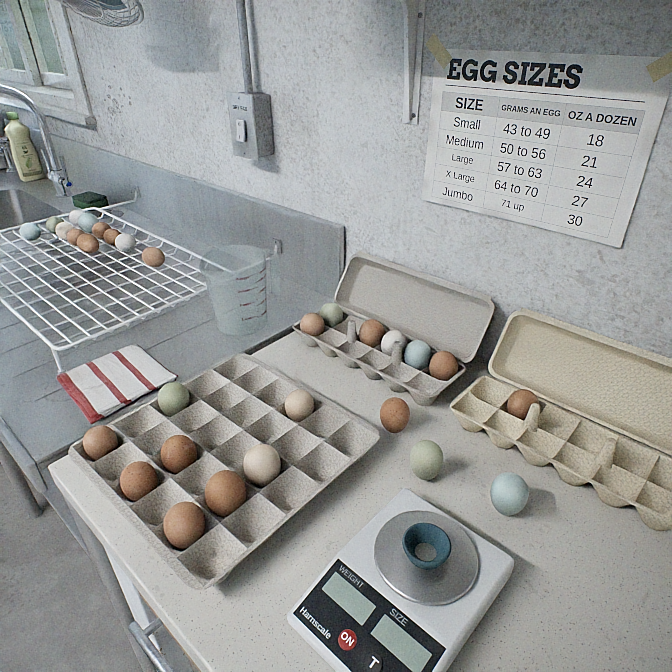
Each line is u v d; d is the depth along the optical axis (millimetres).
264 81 950
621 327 681
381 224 896
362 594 483
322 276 1036
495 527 579
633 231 623
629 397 680
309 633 466
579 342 723
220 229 1227
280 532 577
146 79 1216
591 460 632
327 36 813
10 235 1366
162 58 1139
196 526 530
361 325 854
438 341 848
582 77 591
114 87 1334
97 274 1053
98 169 1562
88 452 638
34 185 1765
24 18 1716
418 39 707
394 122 793
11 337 933
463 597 476
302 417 696
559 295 723
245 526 575
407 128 782
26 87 1795
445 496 616
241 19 887
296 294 1061
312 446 662
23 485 1595
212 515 560
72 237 1163
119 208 1545
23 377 829
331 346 830
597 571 532
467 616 461
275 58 908
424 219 829
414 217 841
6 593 1454
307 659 463
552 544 559
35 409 762
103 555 851
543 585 520
